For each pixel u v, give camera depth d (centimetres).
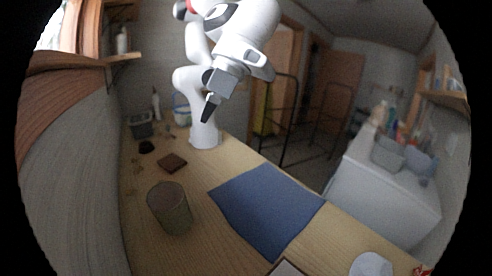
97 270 10.1
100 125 40.4
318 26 211.8
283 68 233.7
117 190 40.9
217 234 33.8
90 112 31.6
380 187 46.8
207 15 24.6
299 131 320.6
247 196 45.8
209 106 24.1
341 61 249.5
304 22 184.5
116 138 63.1
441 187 31.0
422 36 64.1
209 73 23.6
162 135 78.8
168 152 64.5
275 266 26.6
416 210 31.3
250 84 176.8
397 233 38.6
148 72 98.8
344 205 63.5
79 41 25.3
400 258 19.3
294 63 218.6
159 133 78.4
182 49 107.8
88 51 31.2
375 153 52.4
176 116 86.1
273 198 45.5
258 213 40.3
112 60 48.6
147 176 49.2
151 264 23.5
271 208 42.0
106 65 42.9
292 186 50.5
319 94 318.7
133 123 65.1
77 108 22.4
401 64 167.9
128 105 99.1
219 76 22.1
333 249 29.2
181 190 34.0
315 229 35.4
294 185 50.9
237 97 173.1
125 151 61.4
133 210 35.4
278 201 44.5
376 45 197.1
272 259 28.1
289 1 146.8
